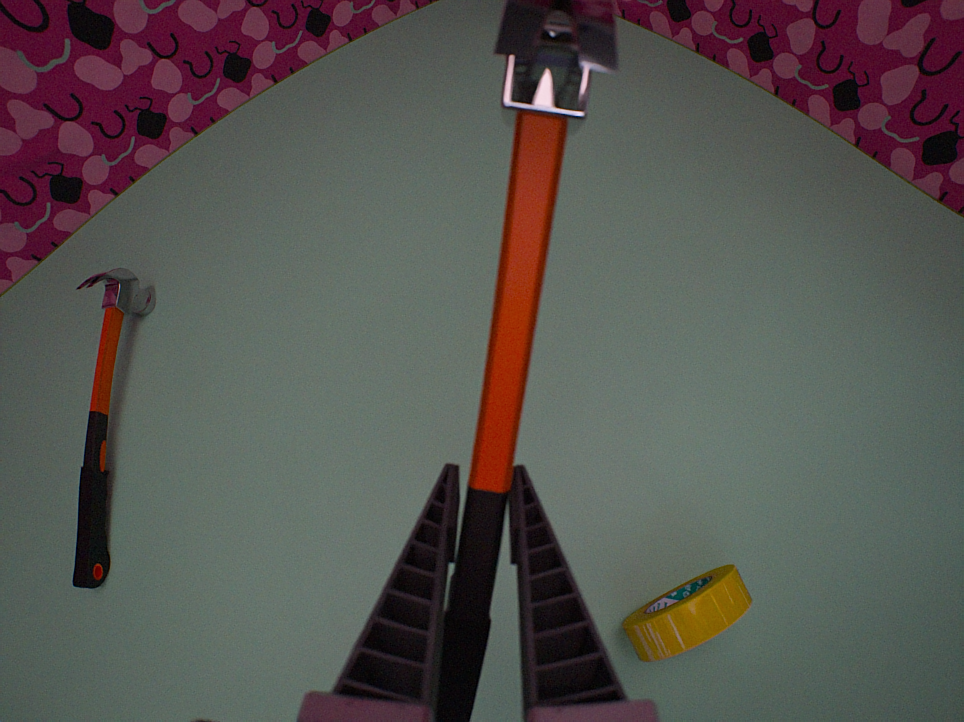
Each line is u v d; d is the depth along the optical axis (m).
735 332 0.485
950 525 0.379
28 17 0.415
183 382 0.479
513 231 0.138
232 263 0.546
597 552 0.398
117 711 0.332
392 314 0.506
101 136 0.542
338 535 0.410
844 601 0.358
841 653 0.338
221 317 0.513
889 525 0.385
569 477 0.428
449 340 0.491
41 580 0.382
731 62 0.692
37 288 0.551
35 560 0.390
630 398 0.458
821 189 0.581
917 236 0.545
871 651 0.336
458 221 0.558
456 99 0.663
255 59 0.652
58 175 0.525
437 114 0.649
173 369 0.486
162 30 0.515
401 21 0.785
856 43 0.528
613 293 0.510
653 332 0.488
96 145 0.544
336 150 0.624
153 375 0.484
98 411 0.415
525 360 0.147
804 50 0.586
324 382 0.475
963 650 0.333
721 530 0.399
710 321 0.492
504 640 0.368
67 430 0.456
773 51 0.623
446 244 0.544
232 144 0.647
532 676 0.100
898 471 0.408
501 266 0.141
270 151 0.632
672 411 0.451
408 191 0.582
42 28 0.426
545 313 0.501
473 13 0.789
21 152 0.475
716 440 0.436
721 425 0.442
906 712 0.315
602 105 0.652
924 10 0.465
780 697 0.327
